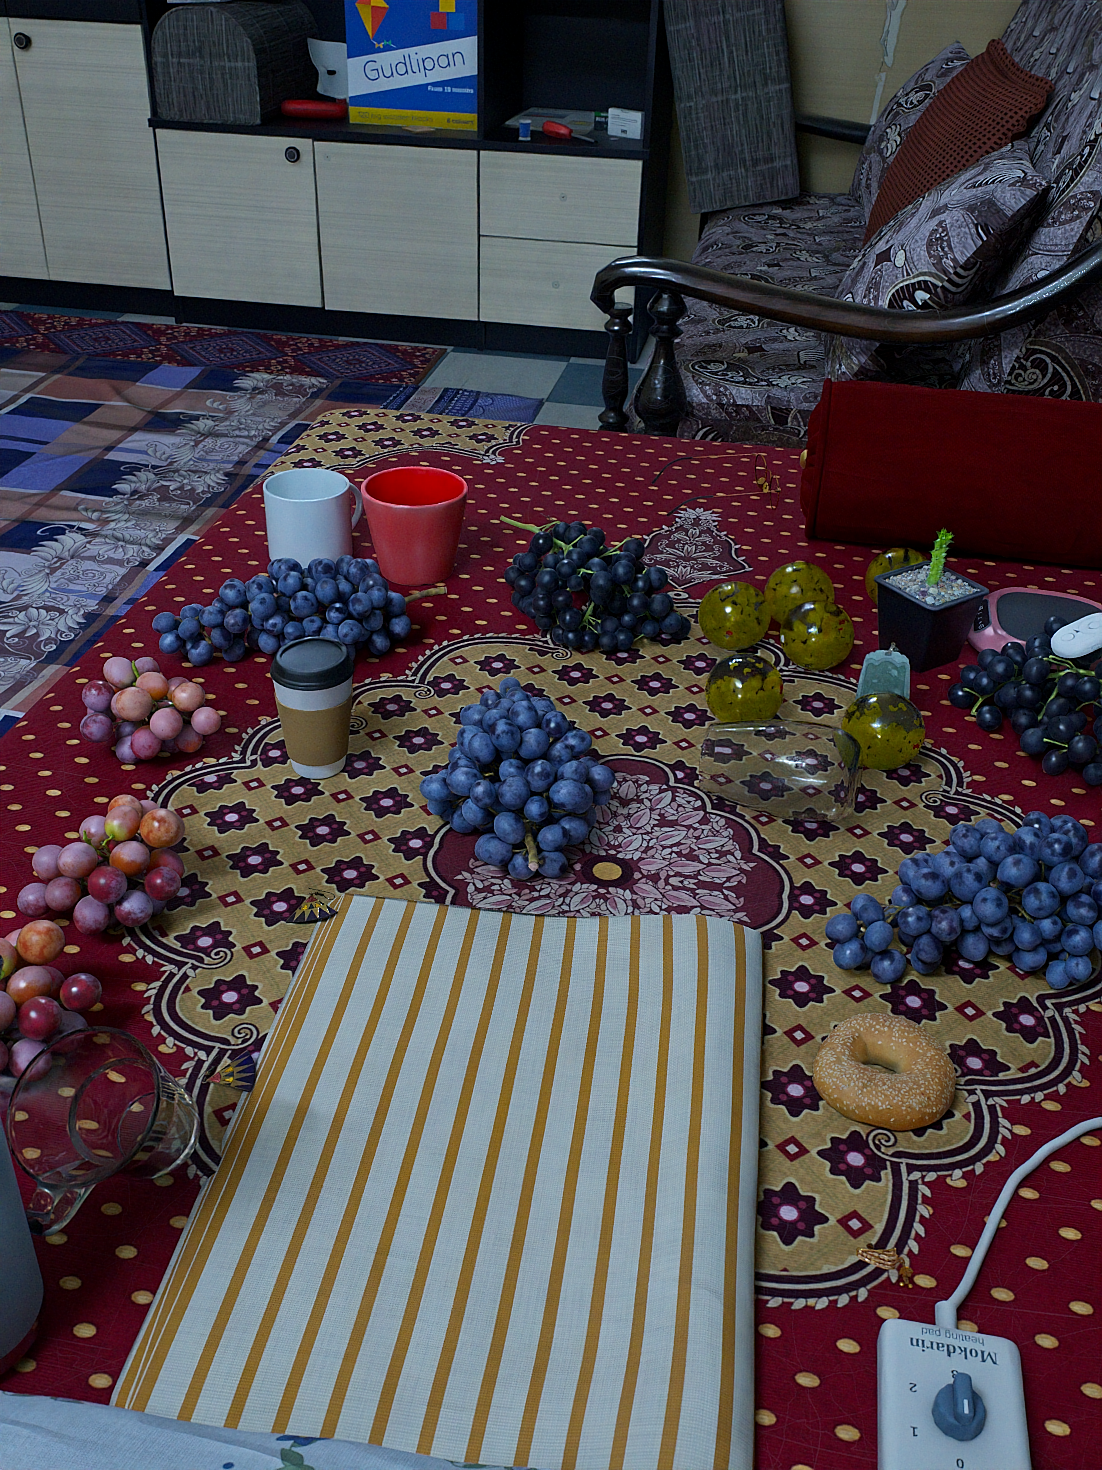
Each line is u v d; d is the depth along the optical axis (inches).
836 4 132.38
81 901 37.50
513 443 71.35
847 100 136.48
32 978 33.59
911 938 37.62
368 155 129.50
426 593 52.88
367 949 38.28
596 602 52.43
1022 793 45.85
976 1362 27.44
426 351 137.00
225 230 135.77
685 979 36.50
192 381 127.41
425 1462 23.08
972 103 94.14
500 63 130.19
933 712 50.10
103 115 133.87
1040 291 76.47
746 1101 33.09
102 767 45.69
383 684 50.67
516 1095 33.98
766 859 42.51
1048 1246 30.94
